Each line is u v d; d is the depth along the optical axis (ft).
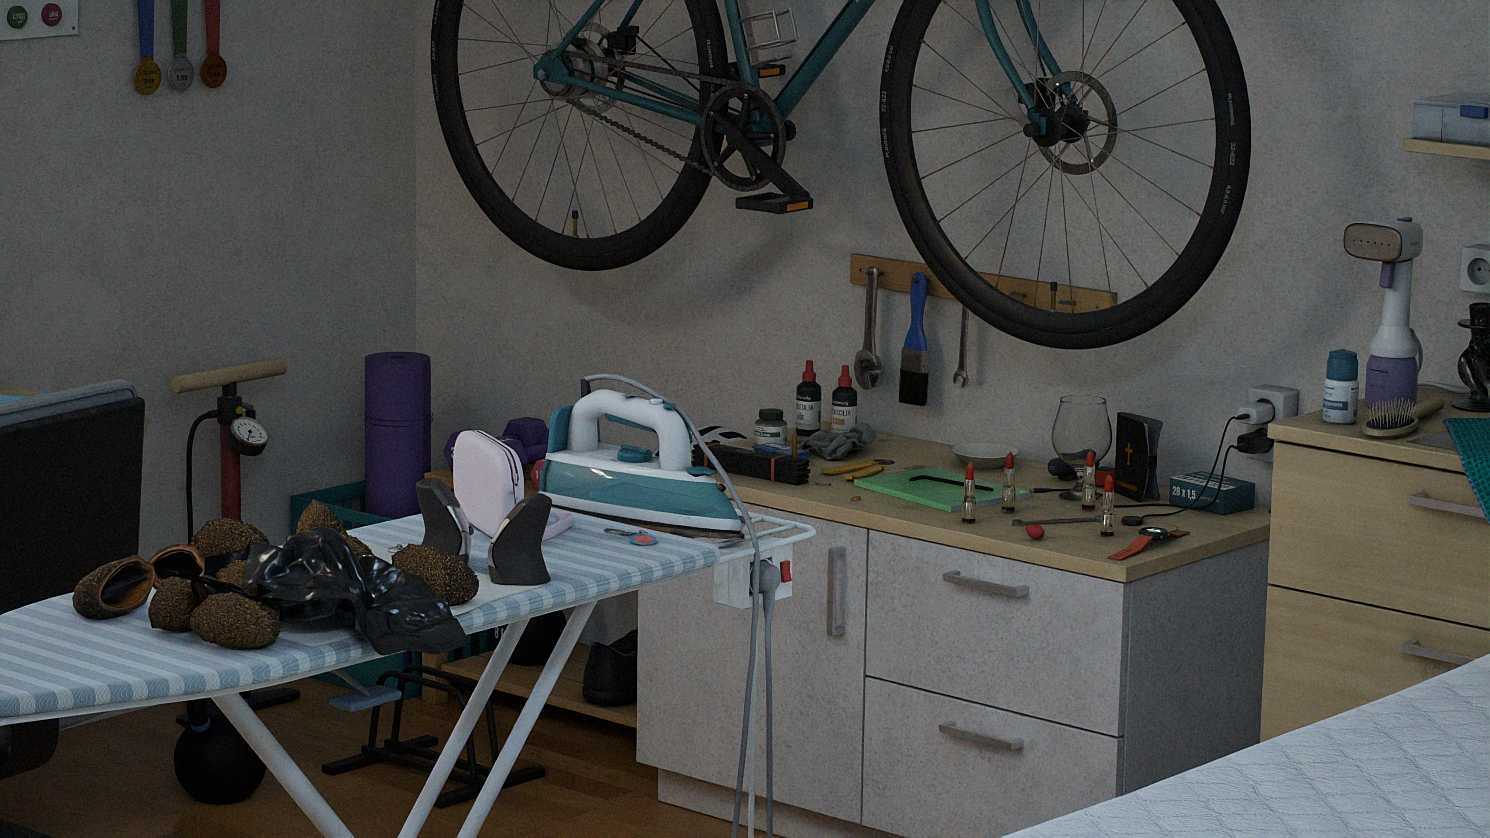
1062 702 17.324
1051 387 19.153
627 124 20.918
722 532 13.275
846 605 18.149
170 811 19.198
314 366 21.754
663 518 13.352
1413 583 16.127
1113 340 17.775
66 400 15.460
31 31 19.735
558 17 21.160
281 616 11.550
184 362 20.963
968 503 17.711
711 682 18.851
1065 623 17.242
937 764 17.904
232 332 21.212
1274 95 17.963
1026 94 17.704
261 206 21.239
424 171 22.106
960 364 19.316
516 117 21.511
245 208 21.146
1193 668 17.546
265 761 12.128
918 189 18.463
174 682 11.123
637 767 20.102
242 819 19.084
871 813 18.242
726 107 19.274
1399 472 16.091
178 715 20.957
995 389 19.405
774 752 18.625
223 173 20.976
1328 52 17.720
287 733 20.638
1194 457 18.606
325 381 21.841
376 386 21.126
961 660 17.703
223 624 11.345
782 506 18.312
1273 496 16.557
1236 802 8.873
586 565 12.592
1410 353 16.747
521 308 21.720
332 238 21.711
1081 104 18.754
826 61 18.743
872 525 17.932
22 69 19.761
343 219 21.756
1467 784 8.979
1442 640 16.070
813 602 18.294
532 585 12.293
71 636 11.564
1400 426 16.212
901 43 18.361
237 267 21.166
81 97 20.100
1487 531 15.836
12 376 20.021
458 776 19.618
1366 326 17.805
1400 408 16.259
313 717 20.962
